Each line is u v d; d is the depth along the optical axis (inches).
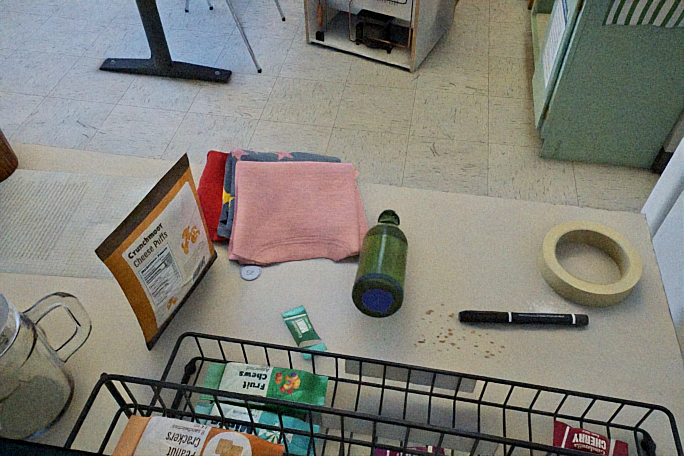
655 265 26.32
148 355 23.51
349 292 25.47
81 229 28.14
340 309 24.87
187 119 90.90
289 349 21.03
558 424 20.77
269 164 28.89
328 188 28.62
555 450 14.63
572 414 21.68
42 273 26.37
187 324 24.46
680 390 22.32
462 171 82.17
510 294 25.31
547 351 23.43
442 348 23.55
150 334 23.06
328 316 24.64
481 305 24.94
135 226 20.25
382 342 23.76
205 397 21.24
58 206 29.20
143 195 29.67
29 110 92.61
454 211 28.71
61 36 107.54
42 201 29.44
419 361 23.17
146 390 22.50
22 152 32.03
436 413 21.72
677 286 30.07
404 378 21.49
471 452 15.74
